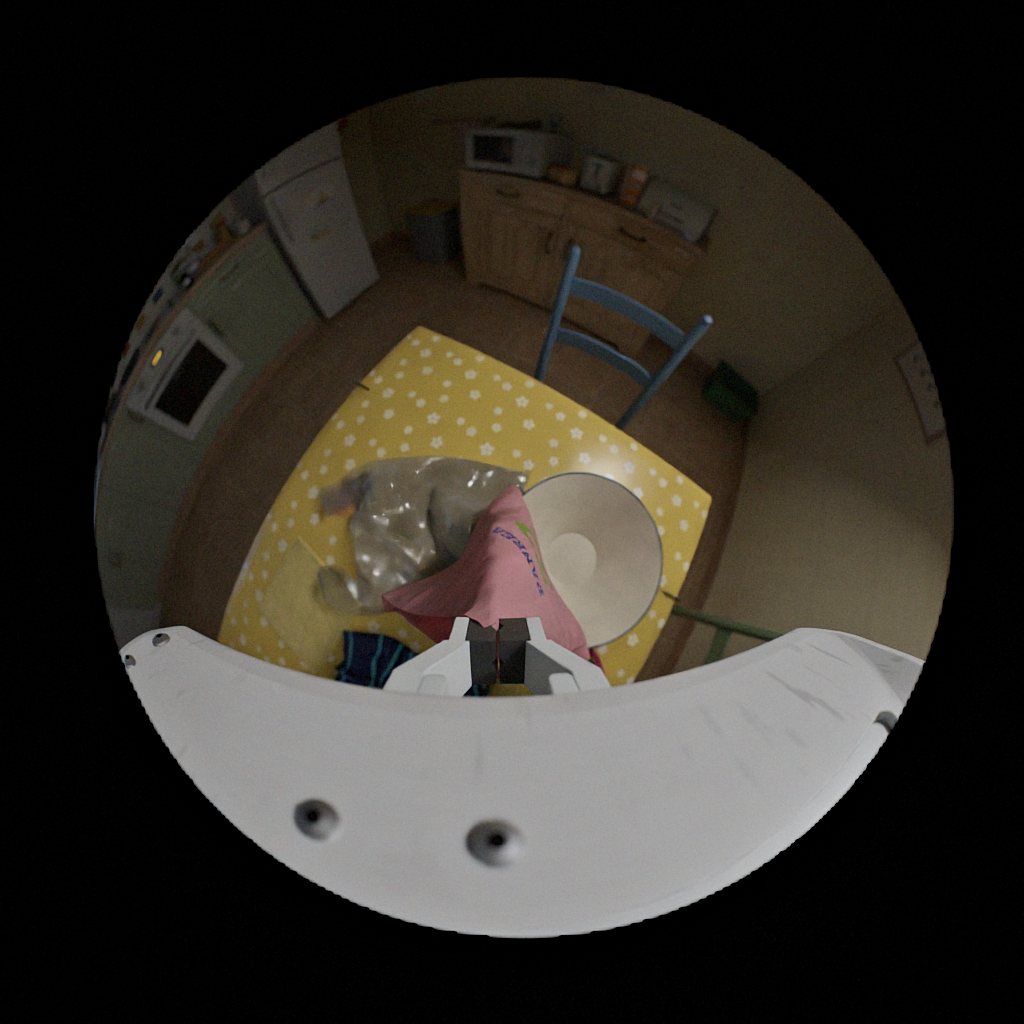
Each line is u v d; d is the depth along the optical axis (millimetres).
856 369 573
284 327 1071
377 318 1382
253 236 459
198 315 489
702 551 1283
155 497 637
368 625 386
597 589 414
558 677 53
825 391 797
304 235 711
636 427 1388
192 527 952
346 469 436
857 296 390
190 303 395
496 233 1062
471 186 793
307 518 408
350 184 850
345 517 418
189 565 900
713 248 817
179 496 829
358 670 350
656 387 640
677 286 906
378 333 1355
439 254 1441
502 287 1443
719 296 1047
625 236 809
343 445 444
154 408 464
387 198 1183
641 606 365
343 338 1327
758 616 793
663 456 1371
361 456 444
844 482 605
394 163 832
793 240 466
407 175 954
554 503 407
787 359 1051
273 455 1130
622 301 491
